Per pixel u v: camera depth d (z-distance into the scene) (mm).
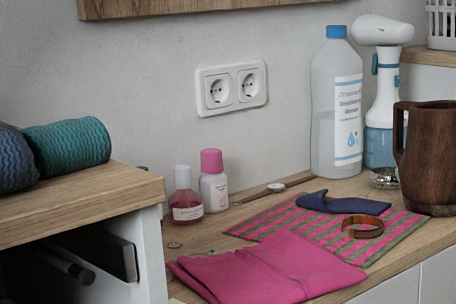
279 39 1222
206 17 1095
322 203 1105
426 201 1094
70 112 969
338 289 867
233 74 1154
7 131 574
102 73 989
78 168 646
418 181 1083
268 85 1232
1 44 876
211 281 854
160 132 1089
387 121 1307
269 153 1279
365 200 1153
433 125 1049
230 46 1146
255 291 848
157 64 1052
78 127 644
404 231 1041
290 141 1311
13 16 878
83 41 955
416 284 1019
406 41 1258
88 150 646
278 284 858
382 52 1282
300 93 1297
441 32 1501
